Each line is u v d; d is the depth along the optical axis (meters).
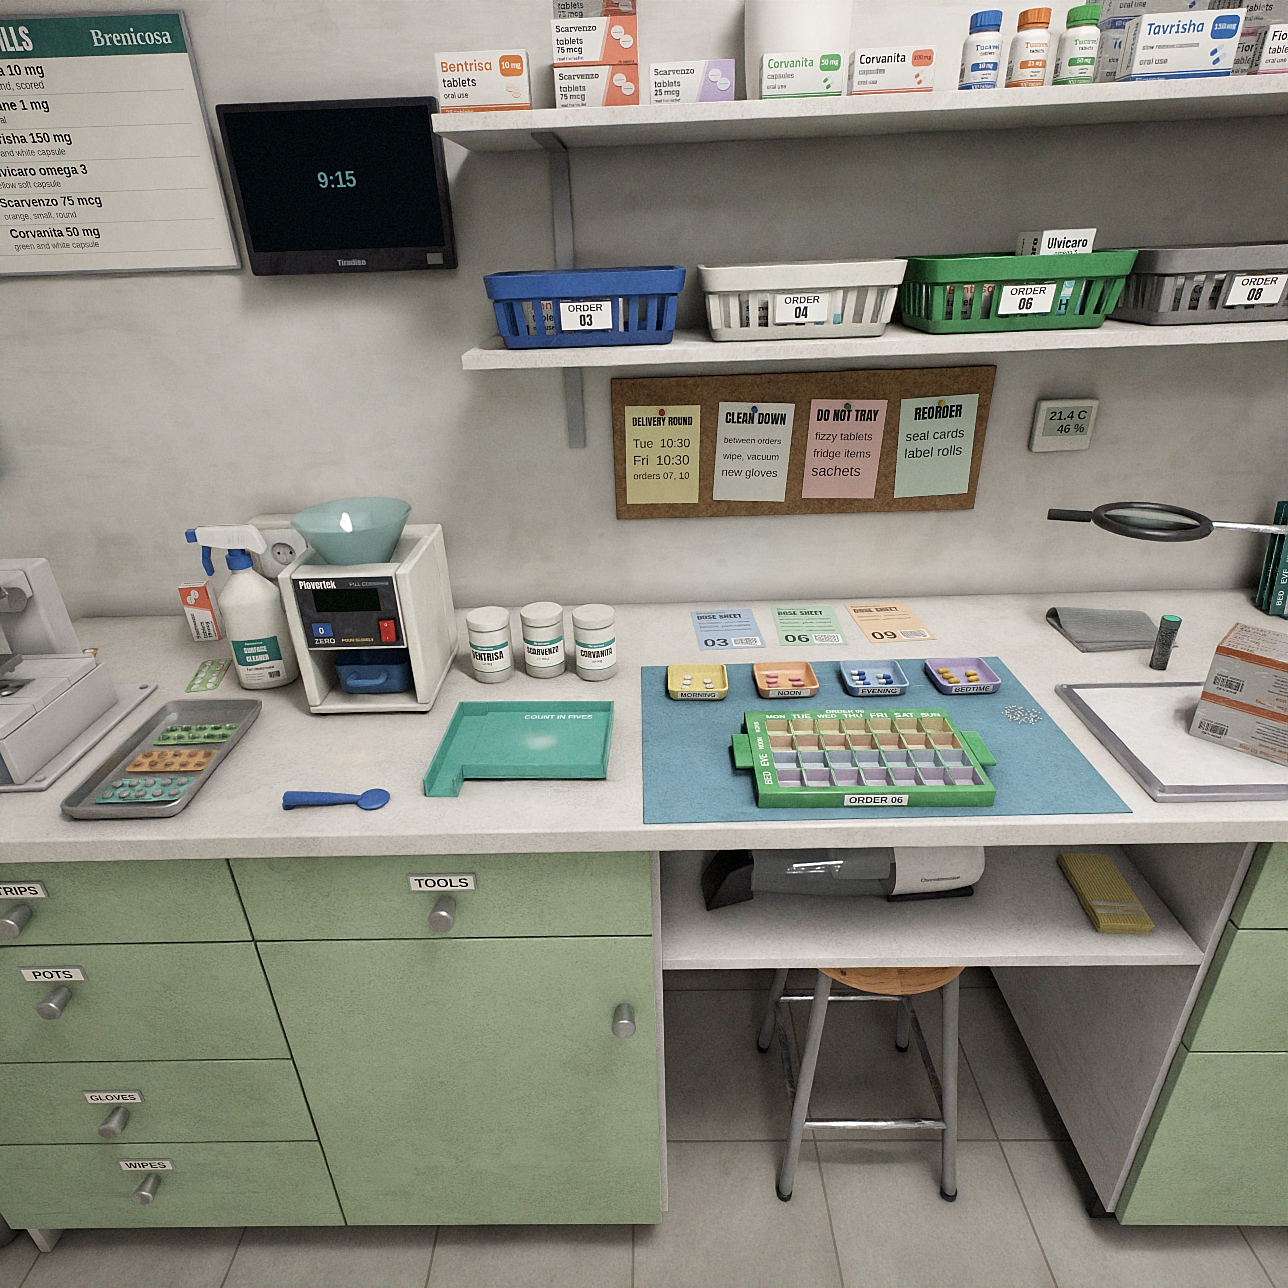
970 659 1.180
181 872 0.962
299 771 1.019
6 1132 1.189
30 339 1.270
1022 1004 1.538
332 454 1.343
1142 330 1.015
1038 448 1.301
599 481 1.356
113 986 1.050
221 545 1.128
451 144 1.143
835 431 1.300
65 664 1.114
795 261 1.154
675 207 1.174
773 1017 1.578
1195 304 1.042
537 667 1.204
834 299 1.029
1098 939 1.047
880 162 1.145
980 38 0.915
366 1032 1.083
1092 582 1.423
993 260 0.996
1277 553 1.295
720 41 1.086
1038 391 1.281
